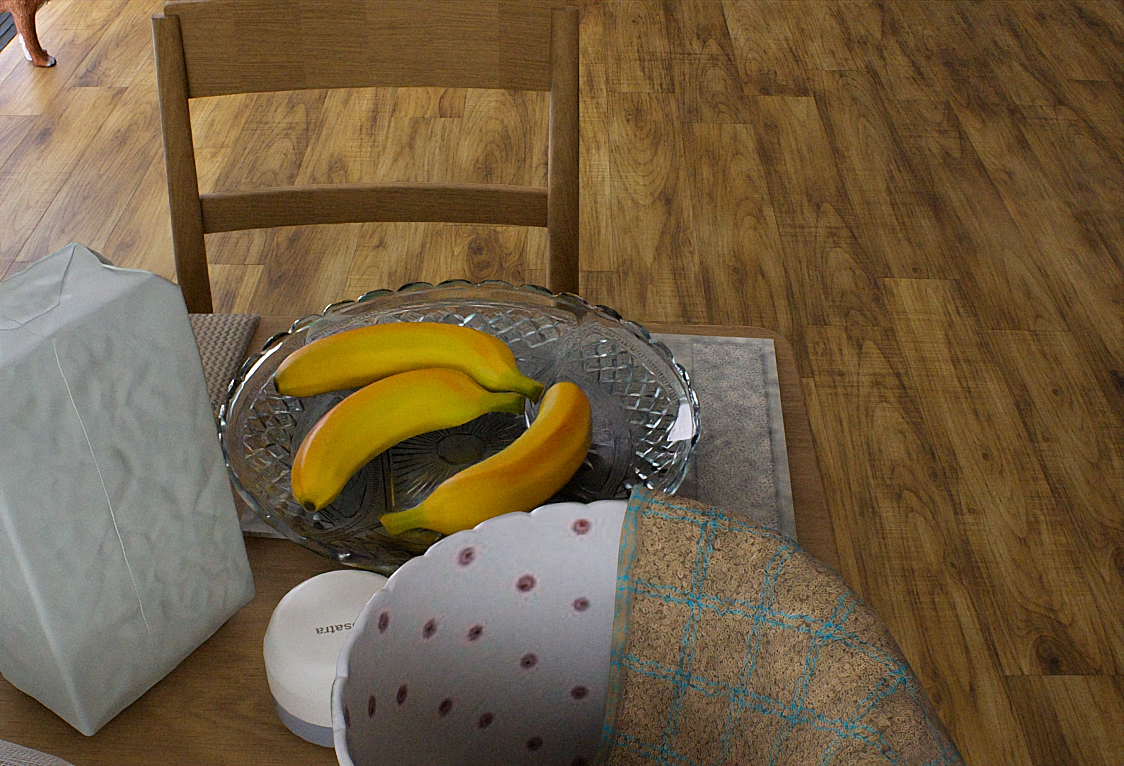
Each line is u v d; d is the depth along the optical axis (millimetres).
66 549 588
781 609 509
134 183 2623
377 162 2697
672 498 548
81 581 600
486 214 1363
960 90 3024
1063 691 1594
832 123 2868
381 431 785
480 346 841
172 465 626
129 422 597
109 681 636
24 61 3125
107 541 605
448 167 2681
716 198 2587
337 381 831
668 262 2393
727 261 2398
